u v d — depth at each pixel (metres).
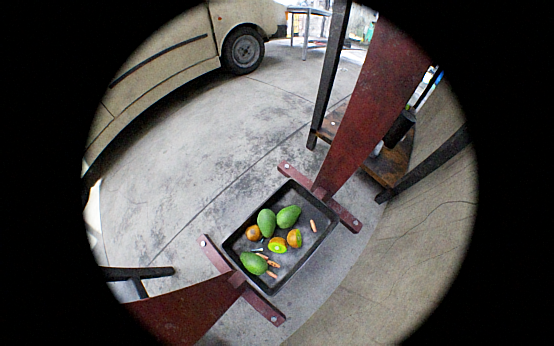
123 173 0.691
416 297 0.143
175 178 0.665
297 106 0.931
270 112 0.894
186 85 1.261
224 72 1.343
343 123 0.253
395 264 0.274
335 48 0.276
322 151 0.739
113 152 0.812
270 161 0.706
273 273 0.355
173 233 0.534
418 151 0.545
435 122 0.452
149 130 0.891
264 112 0.894
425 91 0.665
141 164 0.720
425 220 0.266
